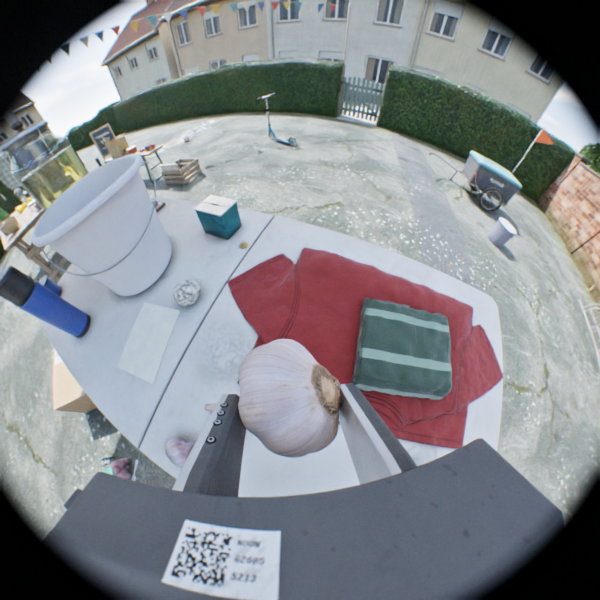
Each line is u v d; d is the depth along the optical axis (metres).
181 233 0.548
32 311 0.230
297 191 1.877
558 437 0.679
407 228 1.657
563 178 1.888
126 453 0.770
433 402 0.321
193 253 0.506
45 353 0.994
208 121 3.977
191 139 3.117
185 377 0.354
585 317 1.188
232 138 2.892
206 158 2.442
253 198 1.818
